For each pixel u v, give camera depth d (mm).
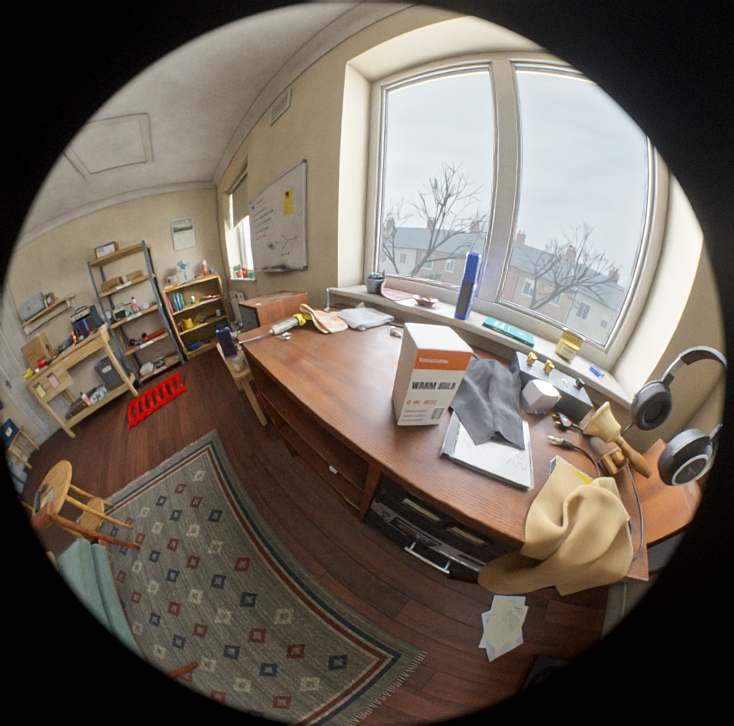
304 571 462
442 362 175
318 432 463
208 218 1427
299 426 475
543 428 210
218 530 523
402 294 676
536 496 125
